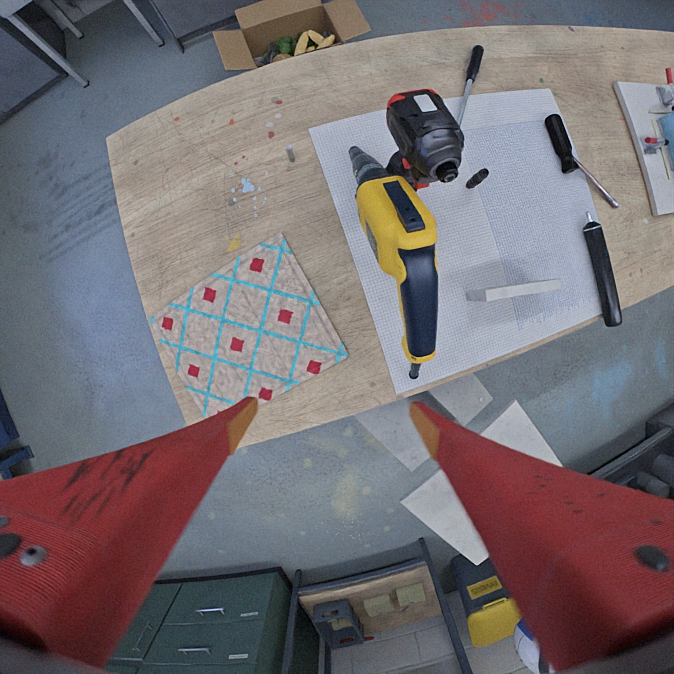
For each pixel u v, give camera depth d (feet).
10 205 3.891
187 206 1.432
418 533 4.821
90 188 3.960
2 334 4.172
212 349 1.509
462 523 2.075
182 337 1.497
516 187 1.462
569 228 1.495
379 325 1.528
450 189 1.457
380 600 4.193
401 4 3.729
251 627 3.359
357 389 1.568
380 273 1.499
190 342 1.501
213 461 0.222
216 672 2.668
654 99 1.347
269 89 1.367
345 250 1.486
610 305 1.457
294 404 1.567
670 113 1.253
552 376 4.556
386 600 4.157
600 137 1.432
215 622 3.518
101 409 4.400
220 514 4.673
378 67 1.366
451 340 1.548
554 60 1.364
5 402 4.325
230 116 1.379
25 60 2.837
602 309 1.525
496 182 1.457
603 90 1.390
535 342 1.570
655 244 1.523
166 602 3.999
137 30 3.607
